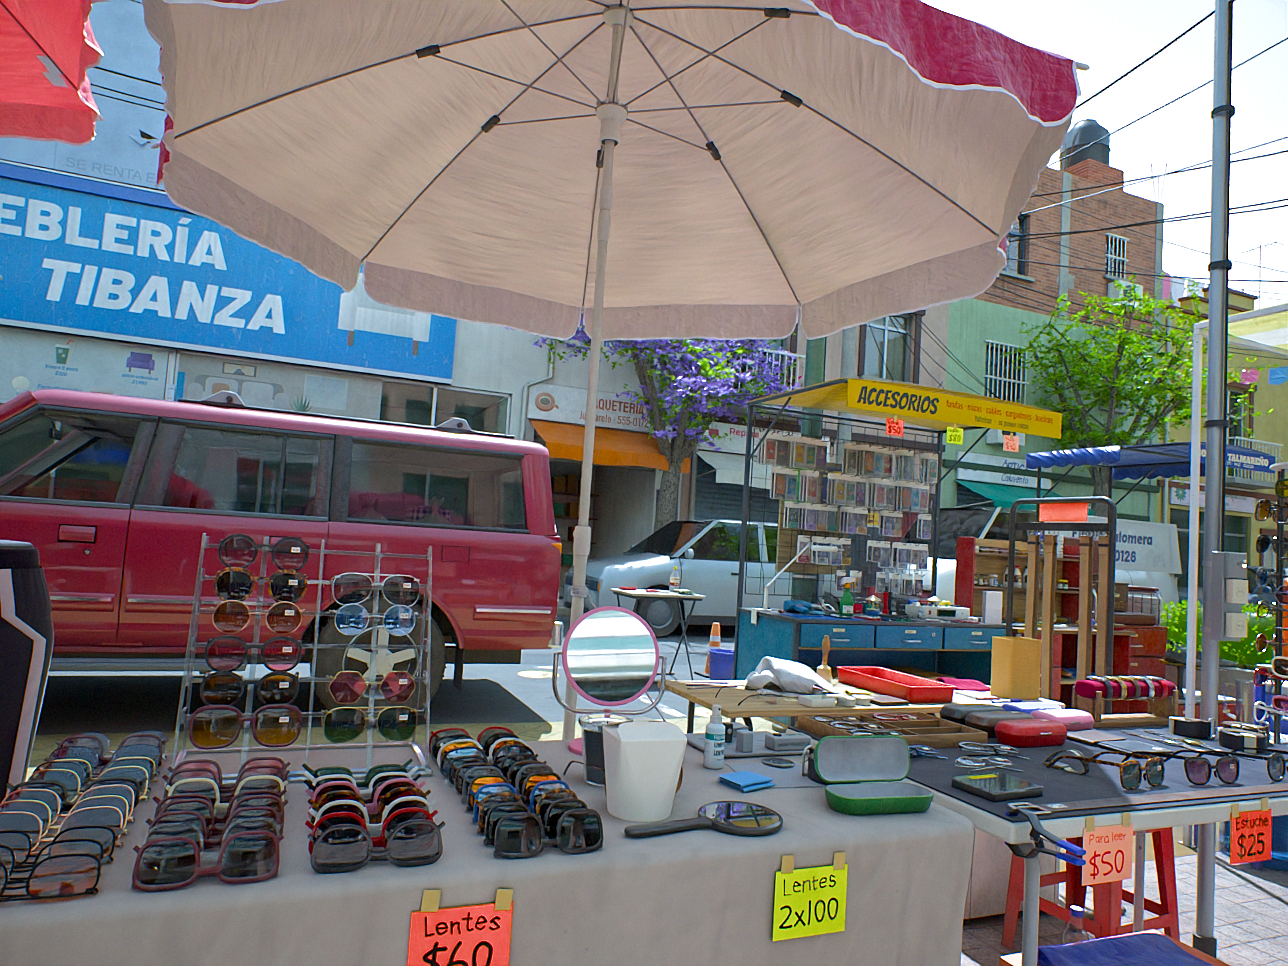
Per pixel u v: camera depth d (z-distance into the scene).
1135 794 1.392
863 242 2.662
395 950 0.861
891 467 5.289
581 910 0.943
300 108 2.215
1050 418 4.639
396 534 4.638
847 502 5.102
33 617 1.669
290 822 1.008
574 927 0.940
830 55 1.999
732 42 2.026
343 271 2.823
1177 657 5.361
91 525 4.093
